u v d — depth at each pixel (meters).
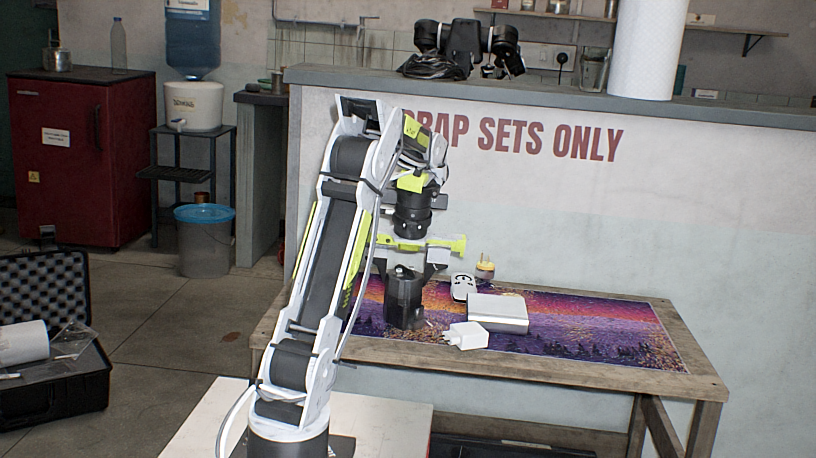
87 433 2.163
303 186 1.504
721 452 1.592
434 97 1.427
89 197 3.464
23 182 3.472
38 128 3.387
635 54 1.376
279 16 3.683
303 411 0.813
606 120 1.410
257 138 3.402
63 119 3.364
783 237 1.444
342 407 1.027
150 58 3.805
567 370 1.161
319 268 0.907
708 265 1.474
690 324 1.514
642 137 1.413
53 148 3.409
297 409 0.822
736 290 1.484
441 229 1.503
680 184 1.432
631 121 1.406
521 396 1.597
